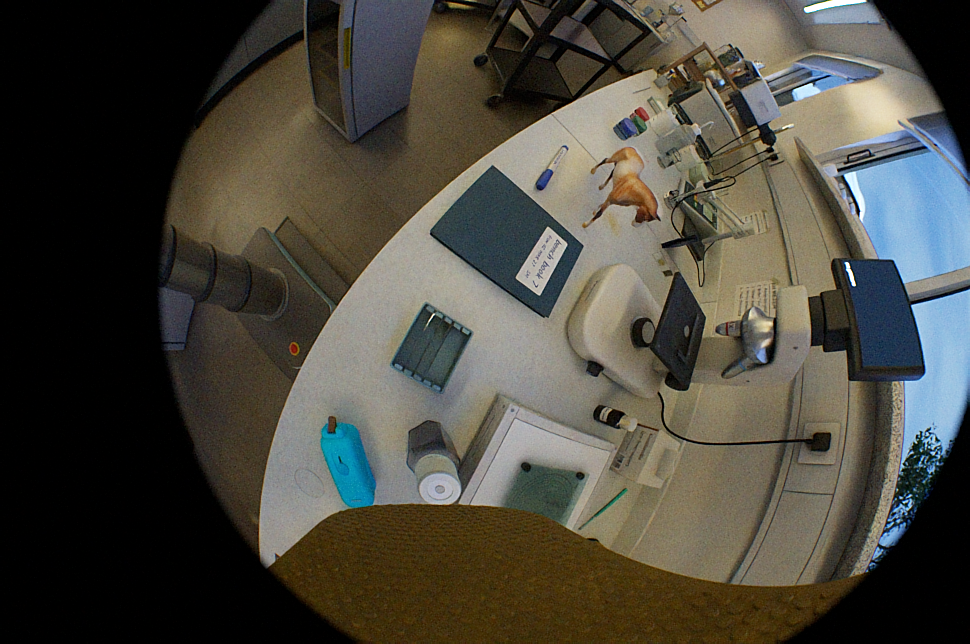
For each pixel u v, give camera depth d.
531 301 0.341
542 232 0.369
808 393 0.304
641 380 0.400
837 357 0.285
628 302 0.406
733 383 0.316
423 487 0.134
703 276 0.764
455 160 1.168
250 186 0.377
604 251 0.468
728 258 0.779
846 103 0.480
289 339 0.442
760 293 0.590
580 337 0.348
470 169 0.322
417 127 1.030
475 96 1.278
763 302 0.565
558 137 0.444
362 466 0.150
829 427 0.220
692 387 0.553
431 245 0.277
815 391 0.293
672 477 0.443
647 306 0.438
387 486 0.178
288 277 0.464
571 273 0.410
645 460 0.357
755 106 0.574
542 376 0.347
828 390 0.268
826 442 0.199
